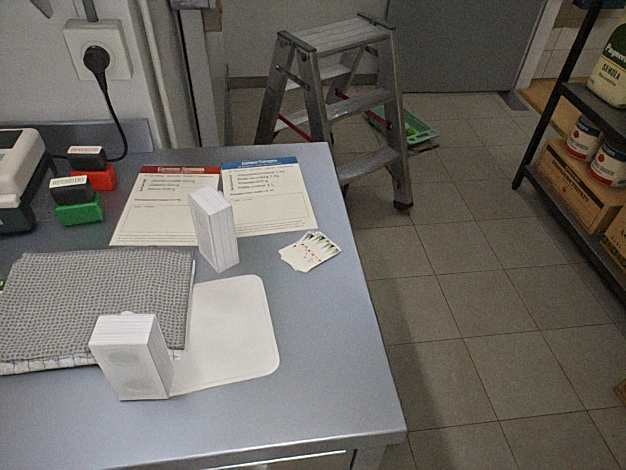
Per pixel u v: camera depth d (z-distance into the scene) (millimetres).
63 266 636
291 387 545
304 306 632
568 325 1692
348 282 667
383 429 513
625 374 1556
